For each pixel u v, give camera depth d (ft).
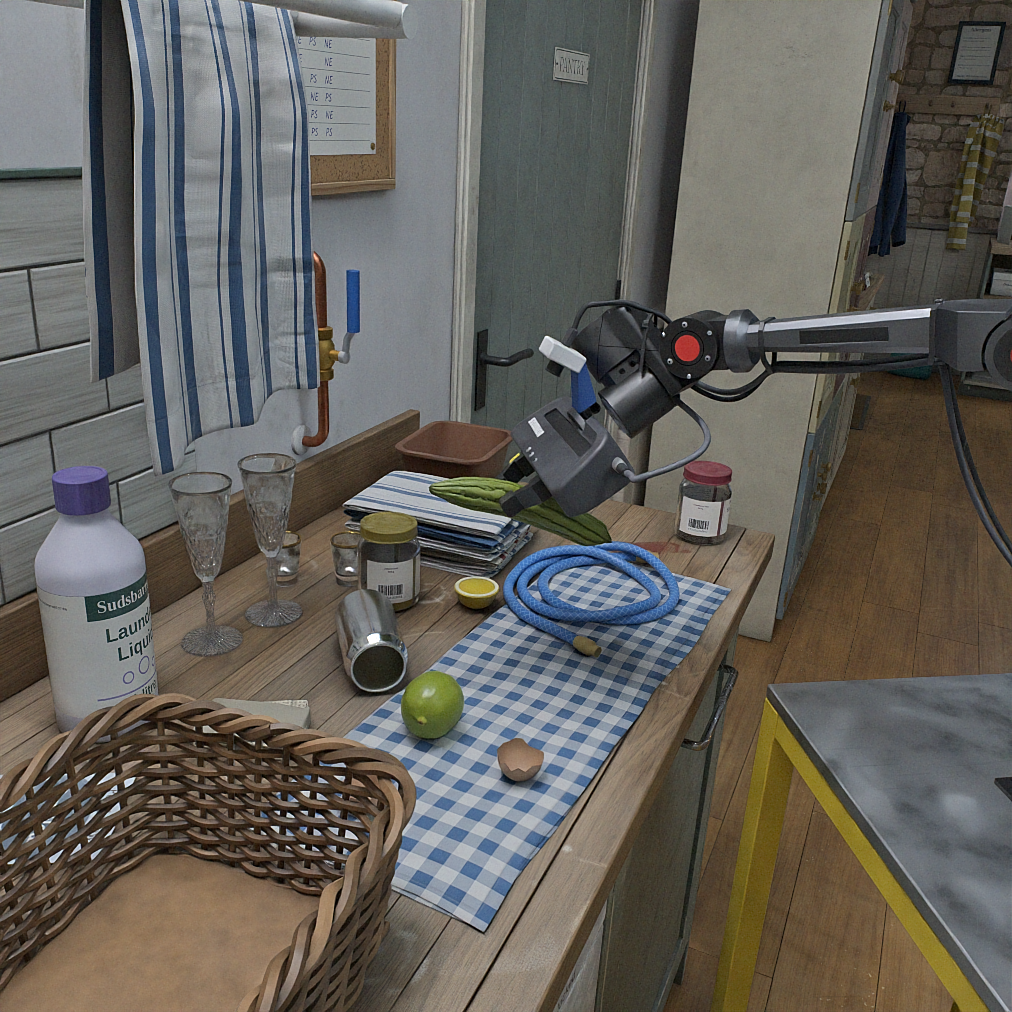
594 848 2.629
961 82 19.448
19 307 2.934
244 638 3.564
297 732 2.294
